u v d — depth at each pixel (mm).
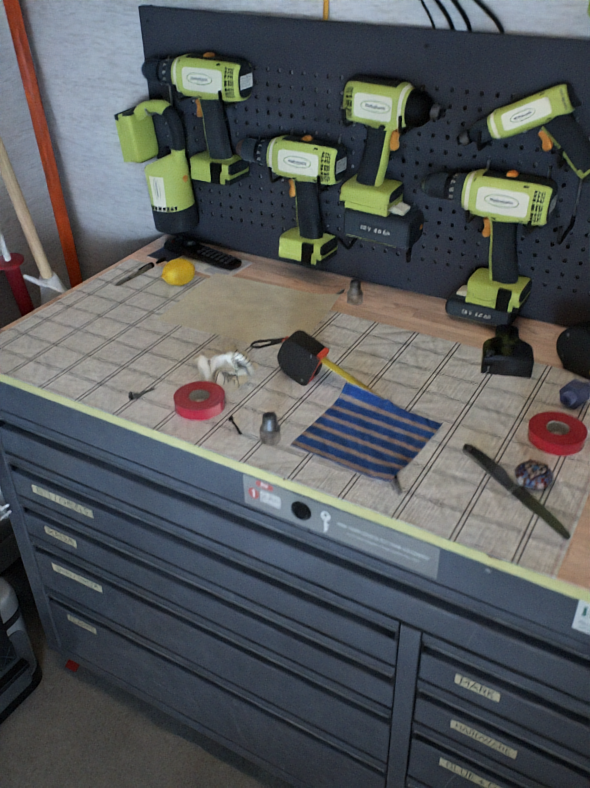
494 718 1107
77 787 1634
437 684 1134
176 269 1506
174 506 1250
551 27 1196
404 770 1291
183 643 1465
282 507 1107
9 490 1505
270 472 1069
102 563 1468
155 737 1720
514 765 1137
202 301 1486
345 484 1046
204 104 1466
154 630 1497
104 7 1590
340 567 1116
